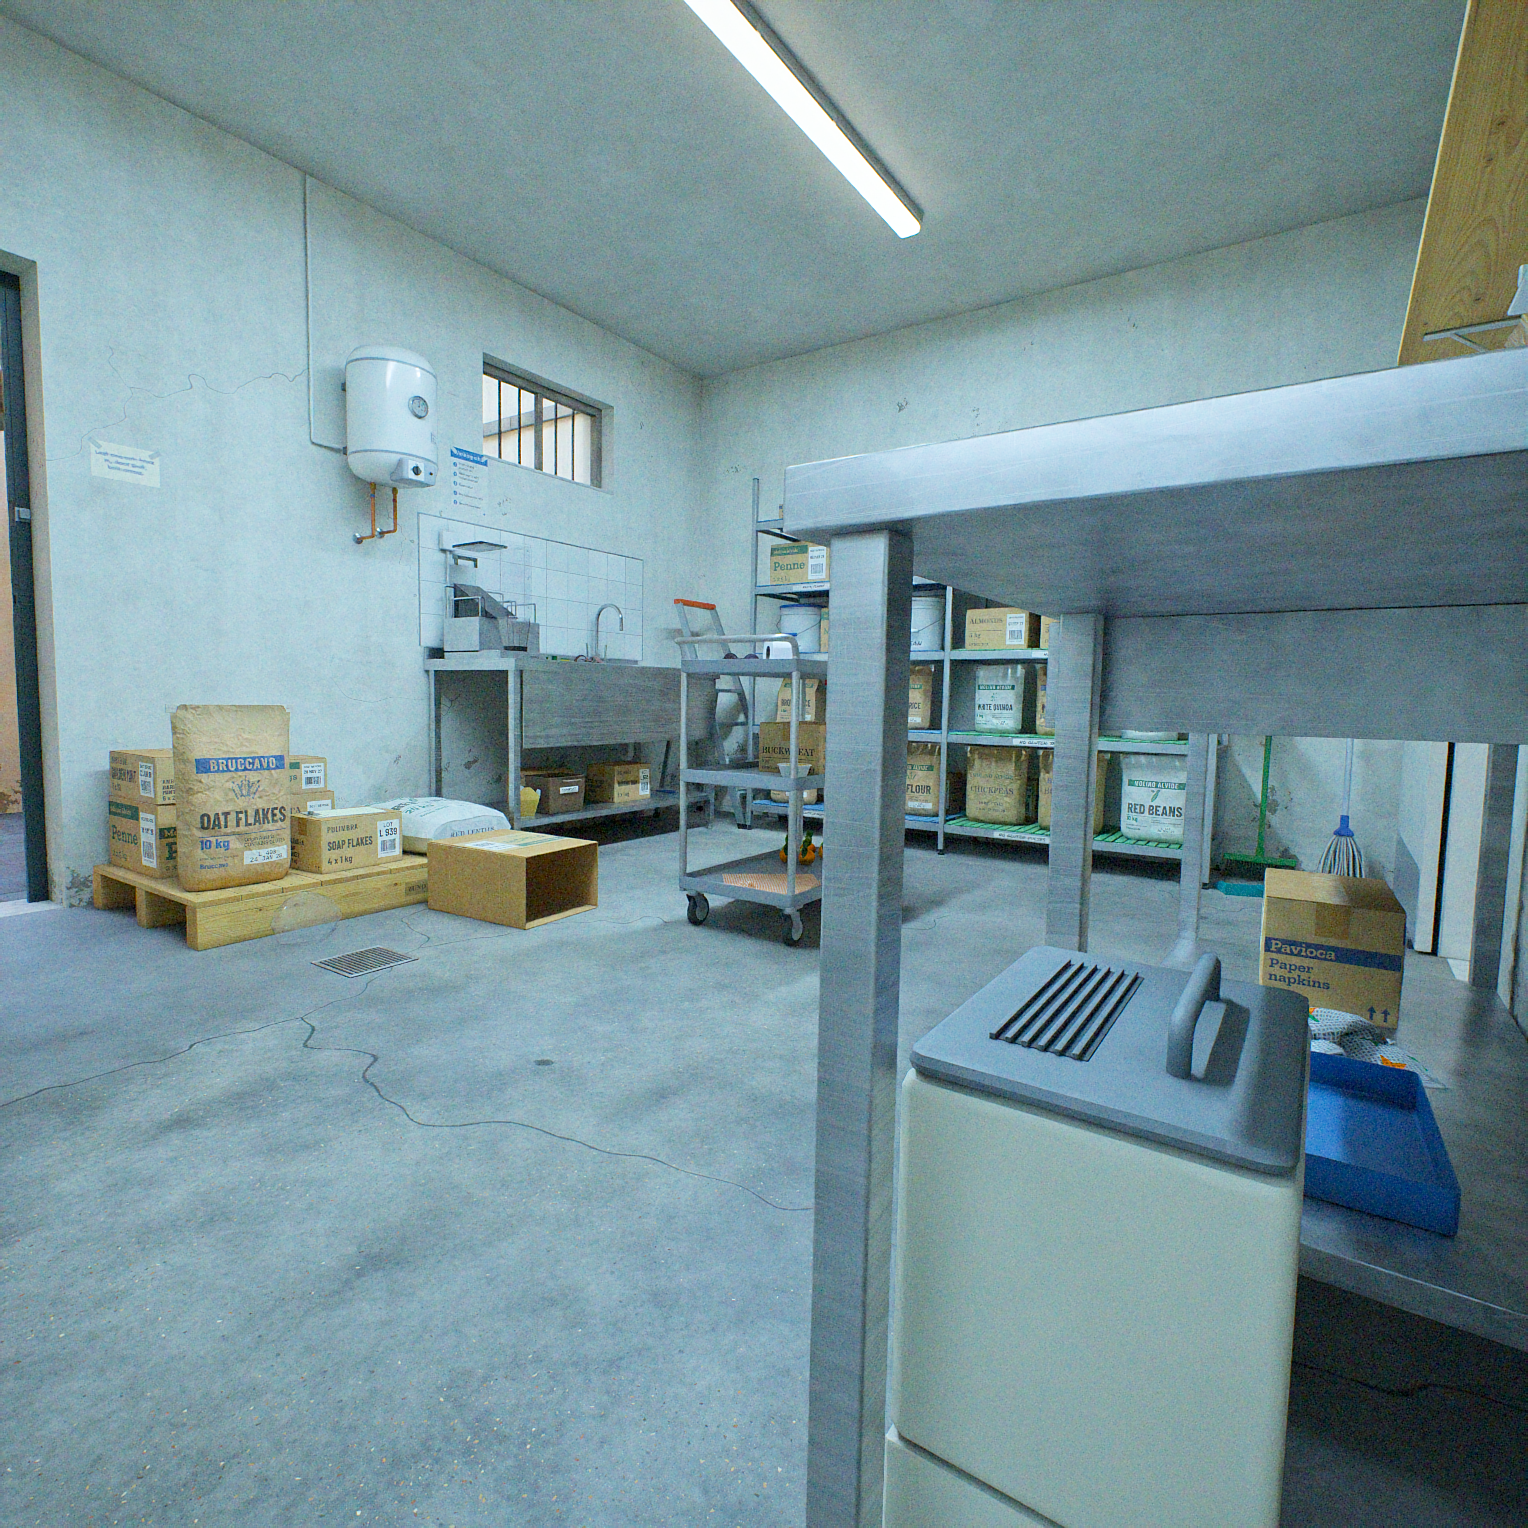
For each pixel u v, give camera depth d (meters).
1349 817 3.562
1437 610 0.795
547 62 2.697
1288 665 0.865
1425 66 2.644
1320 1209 0.889
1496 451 0.319
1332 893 1.499
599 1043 1.808
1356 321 3.459
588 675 3.857
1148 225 3.554
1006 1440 0.573
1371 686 0.827
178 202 2.955
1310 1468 0.832
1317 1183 0.903
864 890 0.501
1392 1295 0.794
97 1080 1.597
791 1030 1.898
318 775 3.158
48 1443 0.833
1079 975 0.770
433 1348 0.963
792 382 5.005
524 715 3.563
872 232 3.647
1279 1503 0.492
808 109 2.768
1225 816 3.826
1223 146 3.041
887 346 4.647
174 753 2.443
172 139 2.929
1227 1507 0.496
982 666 4.104
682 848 2.695
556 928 2.681
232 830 2.513
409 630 3.792
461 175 3.298
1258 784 3.746
